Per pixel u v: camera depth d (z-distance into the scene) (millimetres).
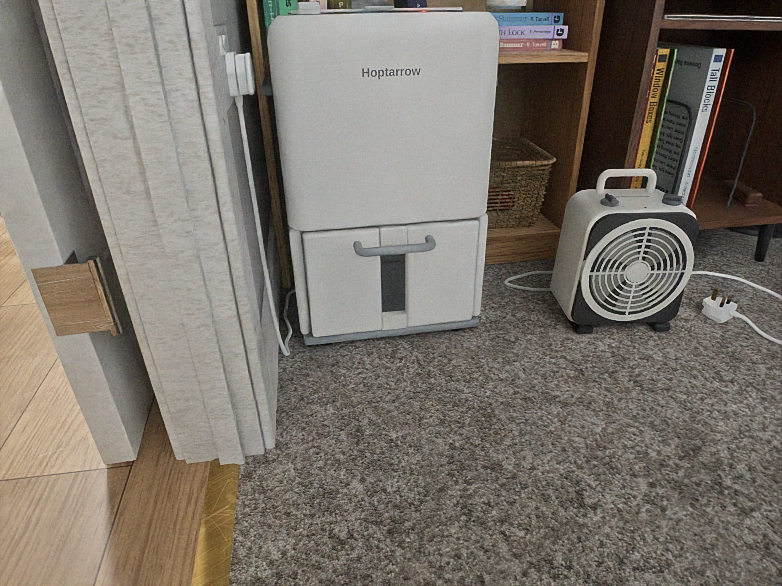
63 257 504
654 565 516
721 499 583
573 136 1011
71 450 666
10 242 1285
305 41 620
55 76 541
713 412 710
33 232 481
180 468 639
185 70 430
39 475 629
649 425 691
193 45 427
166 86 433
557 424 698
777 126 1059
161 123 436
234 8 799
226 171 486
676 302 868
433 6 1087
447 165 729
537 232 1092
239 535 557
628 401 735
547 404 733
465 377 790
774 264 1110
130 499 598
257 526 567
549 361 821
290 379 792
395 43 638
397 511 581
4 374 808
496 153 1275
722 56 883
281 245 1002
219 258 518
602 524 560
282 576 515
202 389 579
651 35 802
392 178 724
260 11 882
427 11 719
